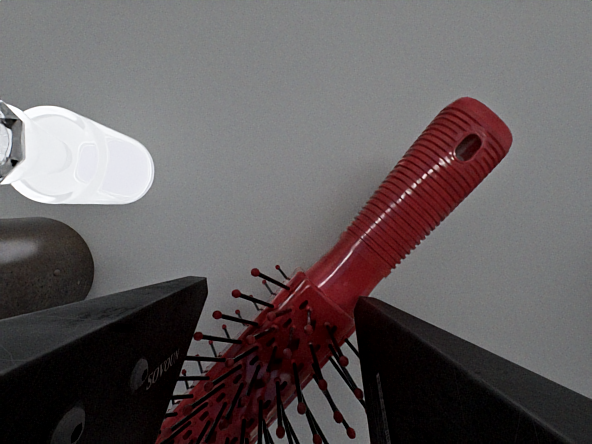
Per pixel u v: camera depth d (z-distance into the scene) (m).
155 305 0.066
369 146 0.196
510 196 0.201
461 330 0.205
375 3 0.192
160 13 0.187
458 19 0.194
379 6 0.192
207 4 0.188
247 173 0.194
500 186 0.201
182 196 0.193
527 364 0.208
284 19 0.190
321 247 0.198
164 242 0.194
